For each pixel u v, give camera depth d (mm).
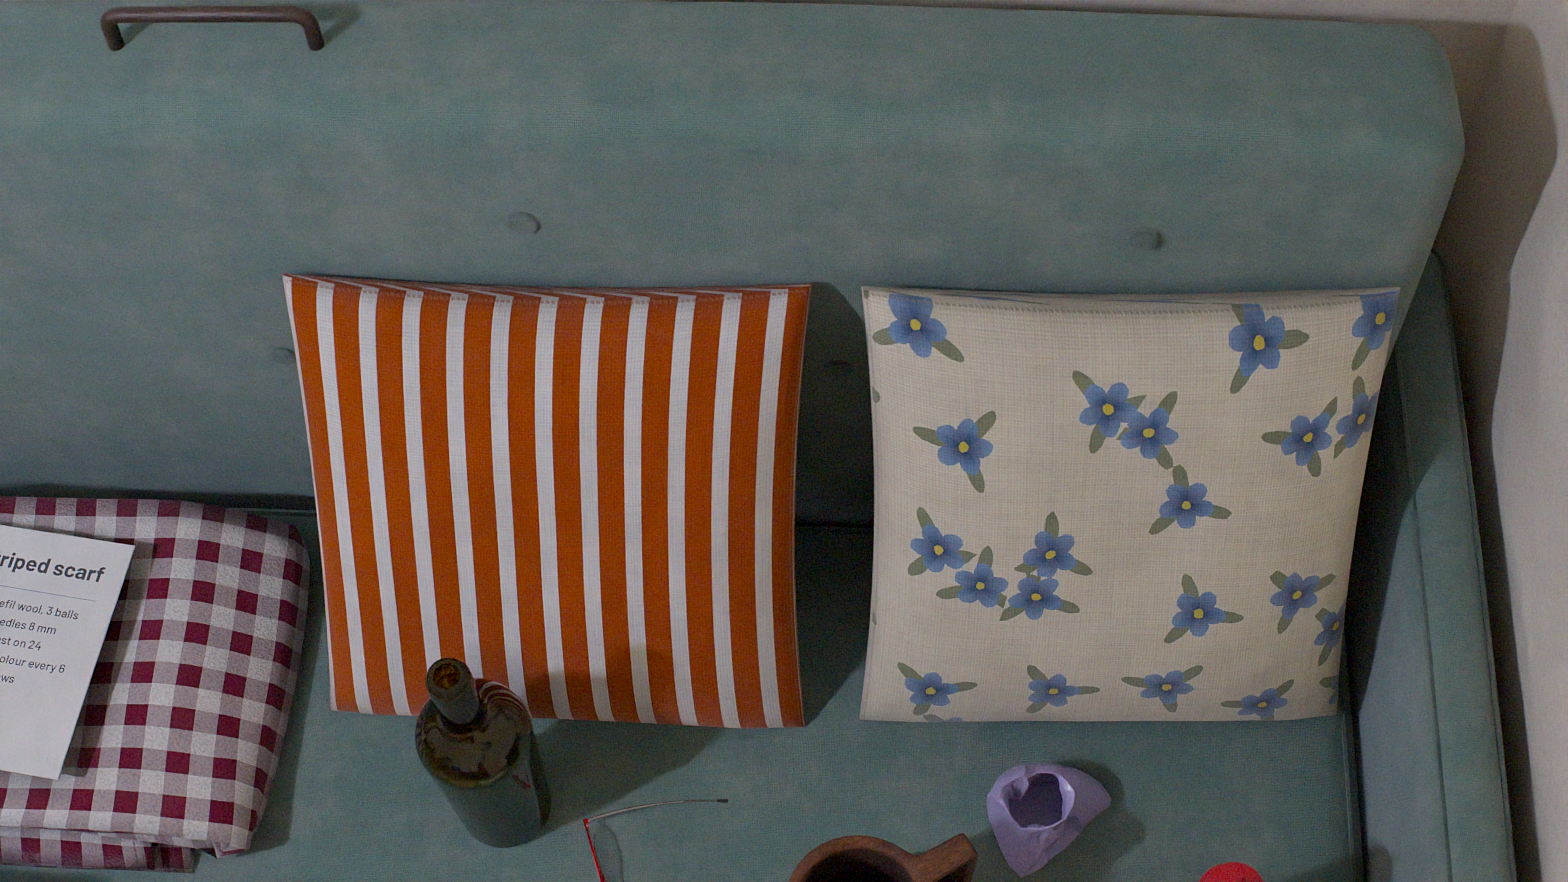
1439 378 1670
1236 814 1676
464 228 1517
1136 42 1451
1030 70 1436
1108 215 1475
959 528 1549
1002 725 1715
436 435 1533
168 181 1483
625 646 1609
